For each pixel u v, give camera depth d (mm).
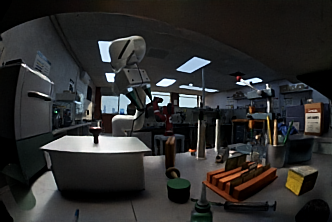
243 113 4253
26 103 117
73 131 2256
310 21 106
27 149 107
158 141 3266
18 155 70
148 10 142
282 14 120
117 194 199
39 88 169
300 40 165
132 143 278
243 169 285
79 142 218
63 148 153
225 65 3784
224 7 136
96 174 182
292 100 4125
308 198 131
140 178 229
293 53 221
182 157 494
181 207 186
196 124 3278
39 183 110
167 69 4244
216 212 168
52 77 1490
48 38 996
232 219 145
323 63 213
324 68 238
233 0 120
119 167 207
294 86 3834
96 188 177
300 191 152
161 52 2985
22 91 99
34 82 142
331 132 422
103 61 3151
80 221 90
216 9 142
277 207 146
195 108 3716
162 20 168
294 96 4045
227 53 2984
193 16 161
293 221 96
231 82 5733
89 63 3099
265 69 3756
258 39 203
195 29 195
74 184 153
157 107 2354
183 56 3264
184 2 131
